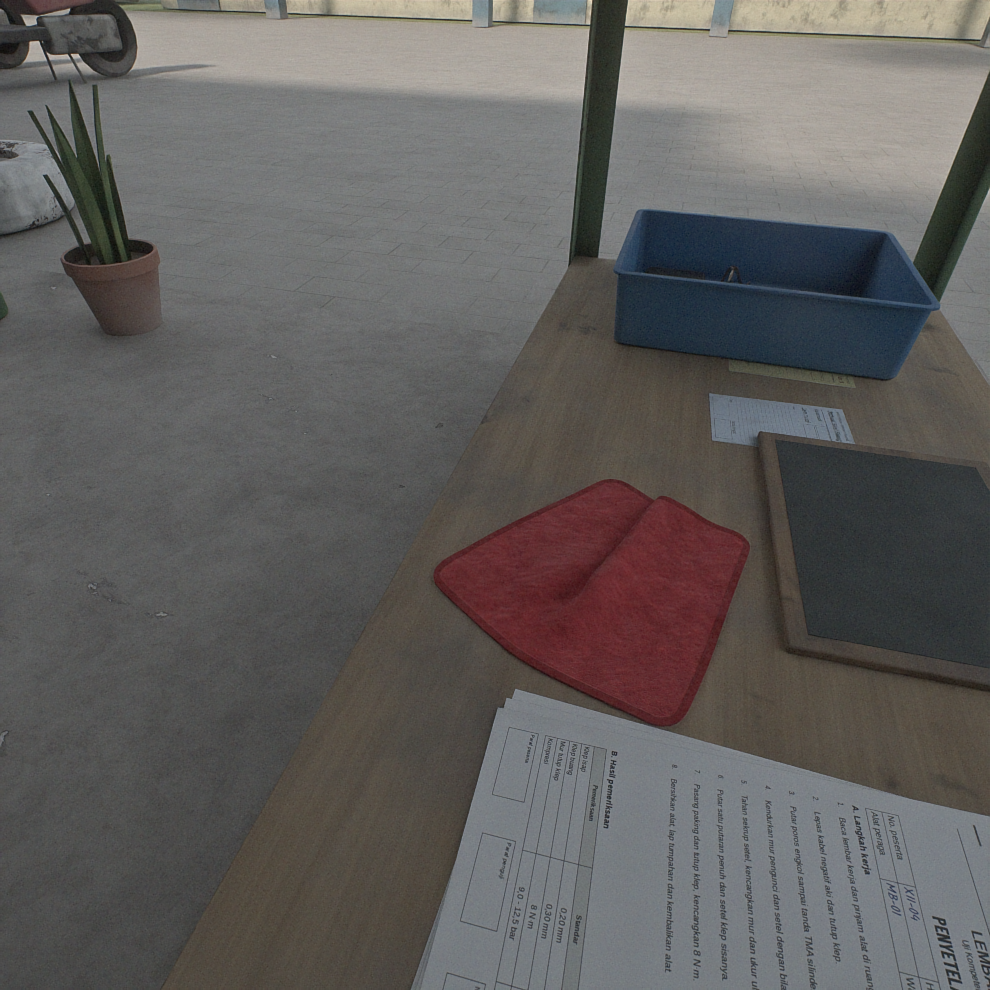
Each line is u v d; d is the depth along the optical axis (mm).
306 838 376
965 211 995
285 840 375
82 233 1898
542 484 645
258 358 1282
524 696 453
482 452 686
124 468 991
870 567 549
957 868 368
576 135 3255
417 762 414
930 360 877
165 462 1005
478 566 549
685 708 446
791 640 487
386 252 1820
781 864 368
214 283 1614
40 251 1771
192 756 630
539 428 725
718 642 494
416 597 524
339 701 448
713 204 2285
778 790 402
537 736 427
